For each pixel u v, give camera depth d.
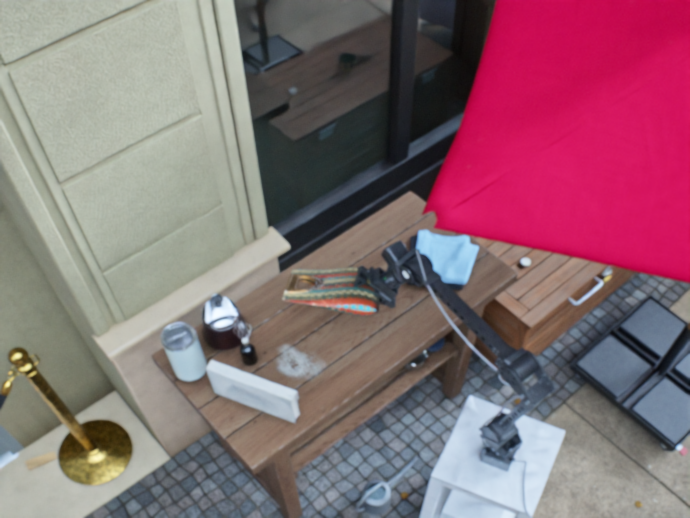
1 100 1.564
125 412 3.263
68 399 3.136
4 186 1.890
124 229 2.072
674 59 1.313
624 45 1.414
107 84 1.706
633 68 1.340
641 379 3.183
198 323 2.585
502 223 1.300
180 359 2.188
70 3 1.502
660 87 1.302
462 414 2.448
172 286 2.395
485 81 1.559
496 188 1.312
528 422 2.424
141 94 1.794
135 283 2.261
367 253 2.628
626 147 1.295
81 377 3.095
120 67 1.698
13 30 1.457
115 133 1.822
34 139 1.679
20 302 2.569
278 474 2.462
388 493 2.900
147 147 1.924
